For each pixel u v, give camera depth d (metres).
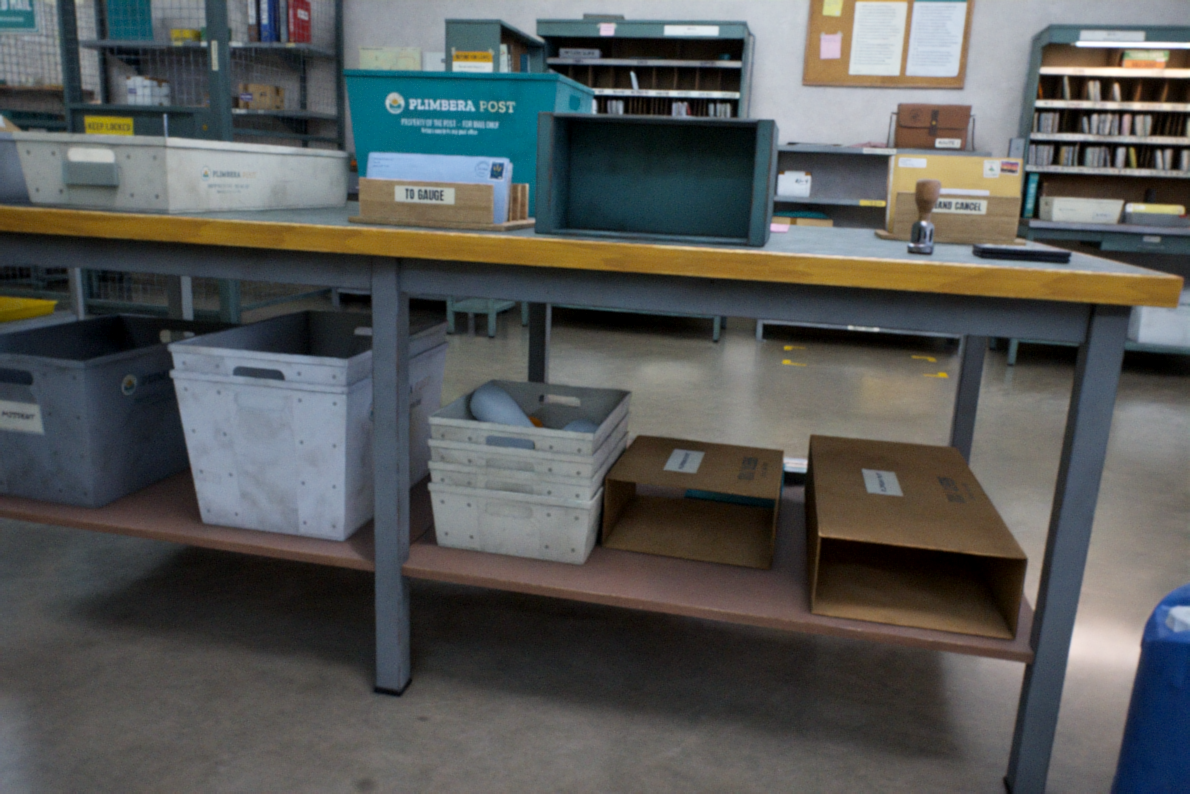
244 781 1.347
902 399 4.040
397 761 1.409
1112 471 3.101
